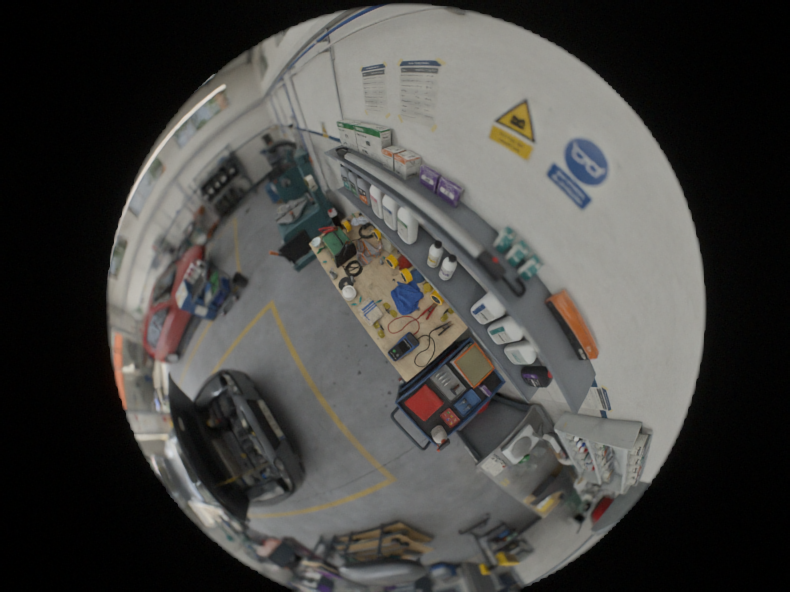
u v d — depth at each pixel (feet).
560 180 0.805
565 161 0.637
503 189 1.401
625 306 0.738
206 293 5.476
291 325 6.876
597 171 0.440
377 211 3.158
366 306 4.038
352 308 4.054
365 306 4.042
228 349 6.384
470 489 4.780
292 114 3.276
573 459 1.820
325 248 4.313
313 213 6.177
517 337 2.037
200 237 7.597
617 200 0.424
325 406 5.972
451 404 3.636
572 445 1.976
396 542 2.681
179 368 5.404
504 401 4.746
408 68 0.659
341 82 1.176
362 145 2.204
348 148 2.555
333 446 5.463
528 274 1.603
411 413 3.583
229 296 6.454
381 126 1.751
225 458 2.605
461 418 3.530
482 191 1.646
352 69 0.830
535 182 1.042
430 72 0.634
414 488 4.917
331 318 6.991
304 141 4.598
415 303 4.032
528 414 3.294
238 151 5.963
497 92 0.536
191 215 5.845
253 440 3.313
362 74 0.913
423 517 4.264
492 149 1.124
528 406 3.563
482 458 3.067
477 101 0.746
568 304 1.309
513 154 0.992
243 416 3.547
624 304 0.746
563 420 2.161
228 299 6.480
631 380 0.714
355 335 6.811
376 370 6.448
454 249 1.801
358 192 3.376
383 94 1.208
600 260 0.873
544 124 0.520
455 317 4.010
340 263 4.251
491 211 1.755
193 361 5.852
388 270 4.329
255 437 3.386
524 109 0.528
